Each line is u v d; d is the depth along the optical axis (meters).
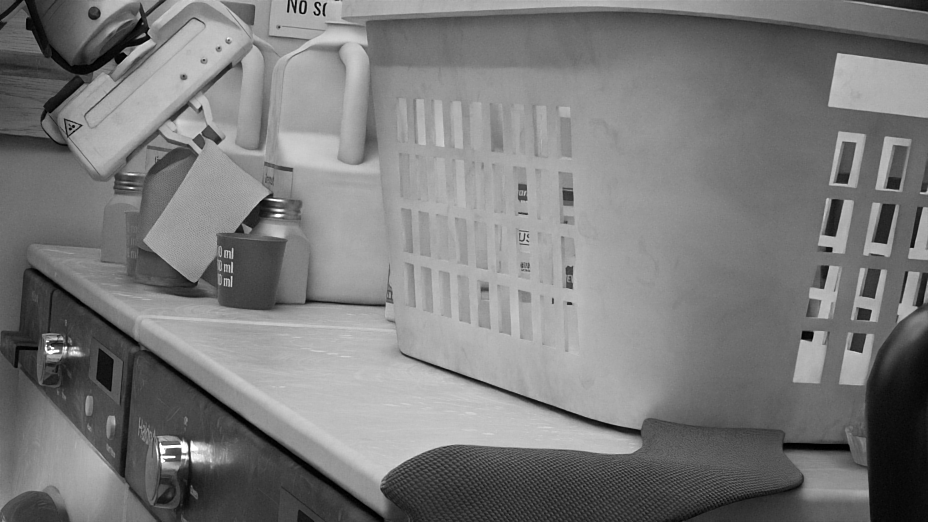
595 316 1.316
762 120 1.244
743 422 1.290
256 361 1.503
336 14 2.054
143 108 1.946
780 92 1.243
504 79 1.407
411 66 1.554
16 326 2.405
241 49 1.965
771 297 1.274
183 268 1.918
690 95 1.242
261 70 2.219
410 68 1.556
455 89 1.483
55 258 2.216
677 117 1.248
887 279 1.304
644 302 1.284
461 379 1.512
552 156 1.350
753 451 1.224
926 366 0.904
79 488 1.960
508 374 1.443
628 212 1.279
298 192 1.990
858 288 1.570
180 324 1.695
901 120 1.280
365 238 2.003
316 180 1.989
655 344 1.286
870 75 1.612
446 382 1.487
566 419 1.355
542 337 1.389
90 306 1.958
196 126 2.249
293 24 2.473
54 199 2.405
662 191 1.262
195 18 1.965
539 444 1.237
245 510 1.337
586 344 1.329
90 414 1.892
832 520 1.165
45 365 2.035
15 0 1.859
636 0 1.224
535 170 1.376
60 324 2.096
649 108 1.255
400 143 1.587
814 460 1.274
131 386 1.743
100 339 1.874
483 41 1.433
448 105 1.497
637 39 1.251
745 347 1.278
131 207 2.213
